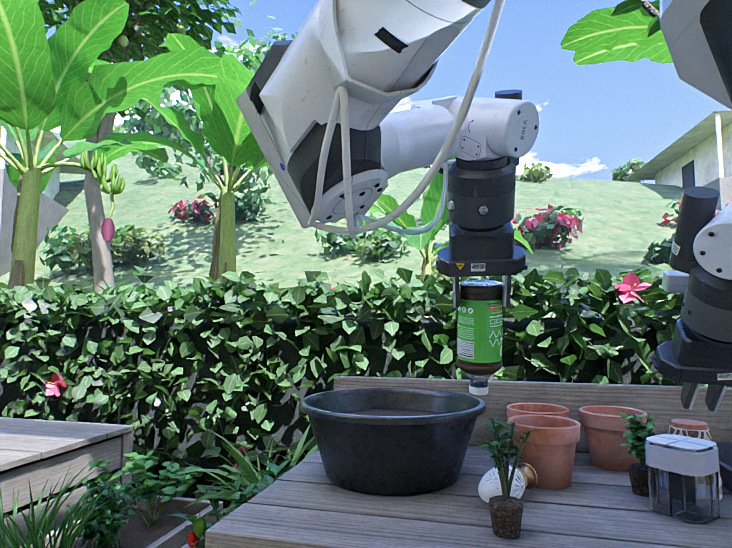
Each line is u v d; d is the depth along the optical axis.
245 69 3.929
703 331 0.583
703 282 0.564
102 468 1.581
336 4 0.327
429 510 0.733
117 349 2.092
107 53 9.927
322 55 0.344
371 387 1.166
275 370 1.910
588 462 0.978
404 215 7.044
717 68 0.314
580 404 1.052
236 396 1.991
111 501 1.277
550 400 1.067
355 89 0.340
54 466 1.411
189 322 1.949
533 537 0.642
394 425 0.758
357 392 1.050
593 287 1.575
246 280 1.959
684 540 0.633
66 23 4.114
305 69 0.356
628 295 1.572
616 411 1.006
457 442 0.808
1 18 3.387
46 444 1.439
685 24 0.304
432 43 0.332
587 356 1.613
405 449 0.768
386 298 1.769
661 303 1.516
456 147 0.571
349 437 0.782
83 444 1.491
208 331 1.966
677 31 0.311
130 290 2.114
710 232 0.514
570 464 0.829
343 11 0.324
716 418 0.989
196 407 1.989
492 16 0.297
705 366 0.614
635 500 0.771
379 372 1.854
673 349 0.647
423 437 0.768
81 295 2.066
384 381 1.160
